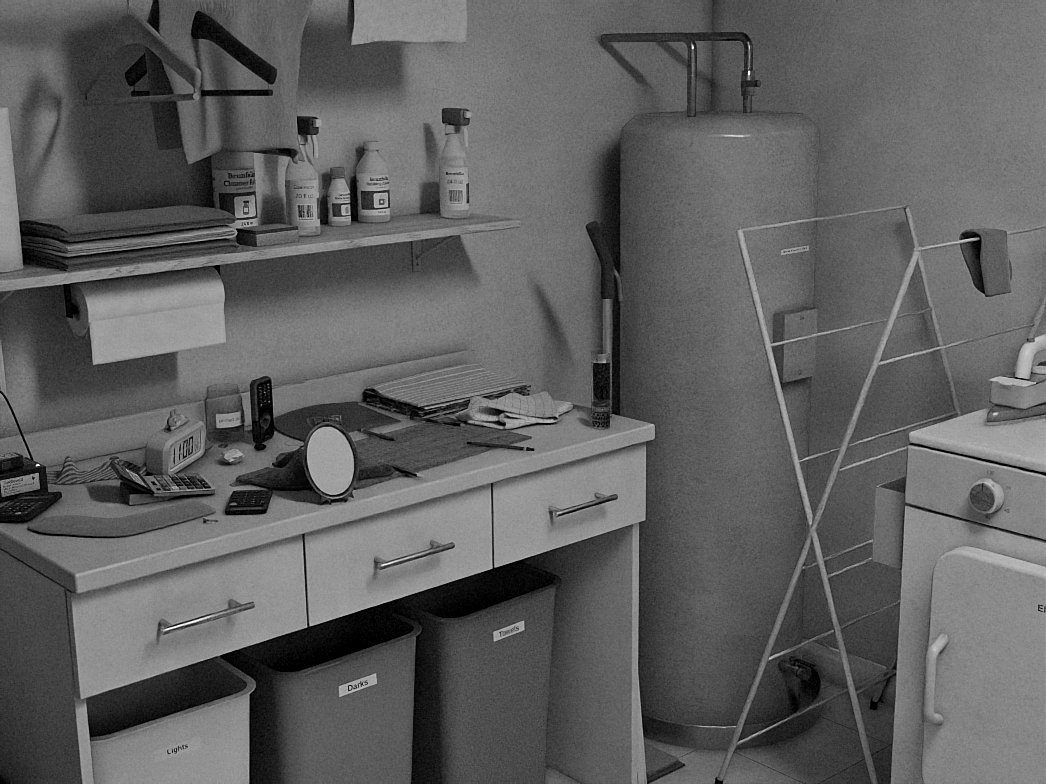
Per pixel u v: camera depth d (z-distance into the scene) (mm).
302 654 3118
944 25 3348
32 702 2455
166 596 2370
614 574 3194
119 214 2716
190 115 2564
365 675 2898
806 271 3431
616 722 3273
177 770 2646
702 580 3515
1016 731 2545
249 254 2760
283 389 3118
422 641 3096
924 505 2661
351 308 3243
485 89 3387
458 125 3181
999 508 2541
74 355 2828
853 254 3643
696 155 3281
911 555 2706
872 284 3616
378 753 2966
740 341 3370
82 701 2325
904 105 3462
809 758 3509
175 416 2709
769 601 3556
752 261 3330
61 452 2806
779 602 3577
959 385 3479
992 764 2593
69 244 2549
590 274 3716
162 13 2518
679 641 3573
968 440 2599
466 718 3109
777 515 3512
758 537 3500
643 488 3096
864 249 3616
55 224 2577
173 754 2631
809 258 3436
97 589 2286
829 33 3586
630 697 3224
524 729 3246
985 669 2571
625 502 3066
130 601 2328
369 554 2634
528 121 3491
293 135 2637
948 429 2672
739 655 3561
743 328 3364
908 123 3462
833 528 3838
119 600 2315
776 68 3723
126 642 2336
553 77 3519
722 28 3832
